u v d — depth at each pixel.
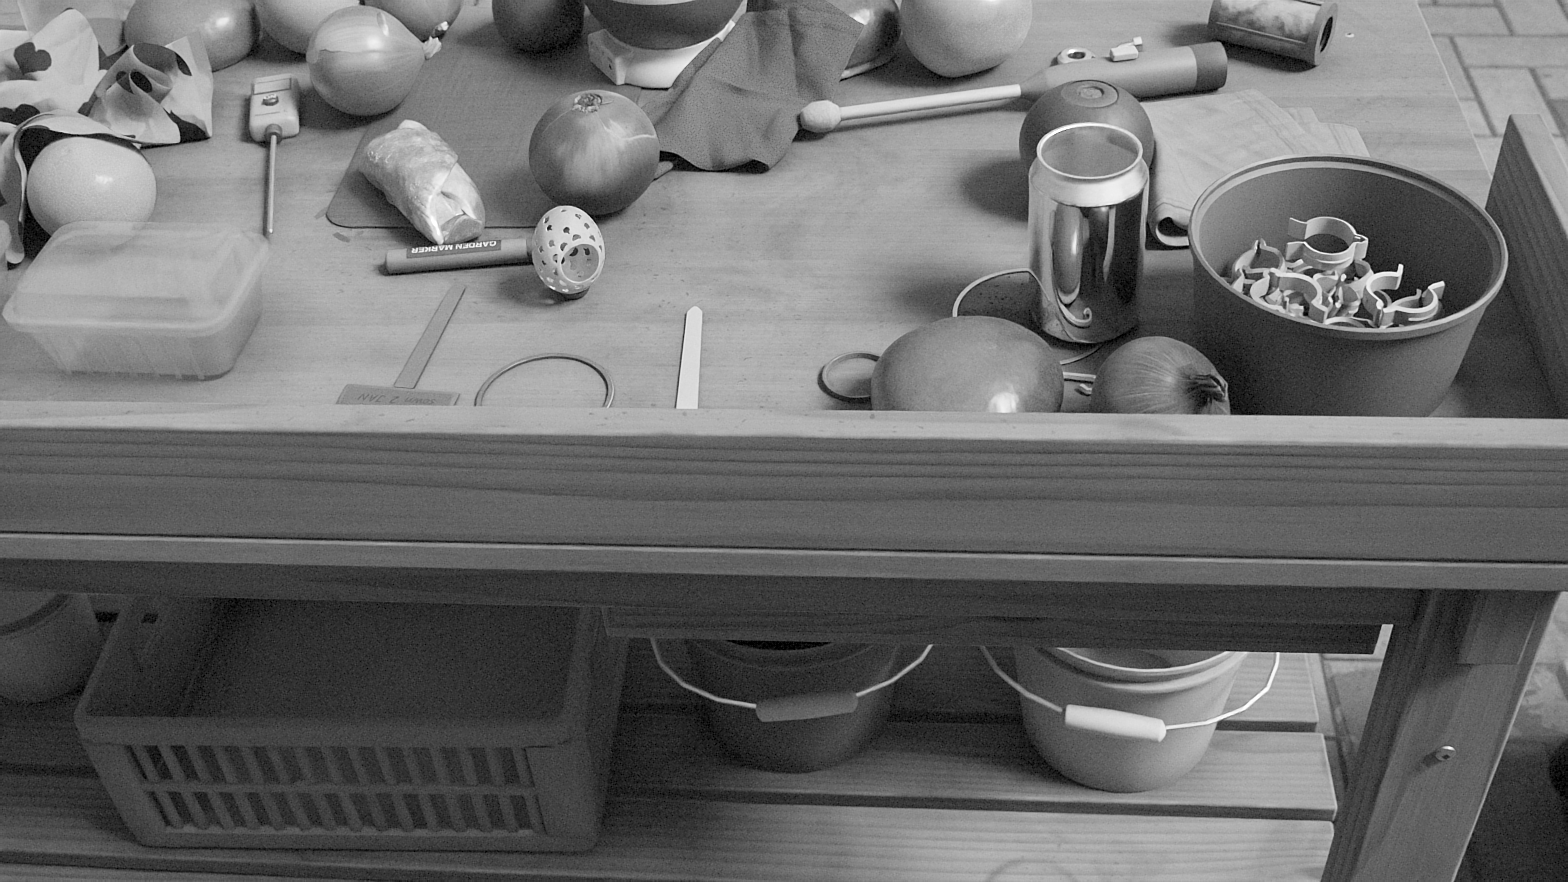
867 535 0.851
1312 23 1.170
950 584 0.926
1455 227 0.926
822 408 0.945
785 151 1.131
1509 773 1.741
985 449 0.805
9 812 1.456
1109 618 0.935
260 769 1.340
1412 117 1.140
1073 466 0.808
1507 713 0.944
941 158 1.131
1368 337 0.838
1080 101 1.031
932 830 1.394
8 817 1.452
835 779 1.438
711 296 1.029
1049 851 1.373
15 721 1.533
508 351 0.999
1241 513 0.820
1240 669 1.505
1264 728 1.469
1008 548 0.849
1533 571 0.831
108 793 1.466
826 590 0.937
